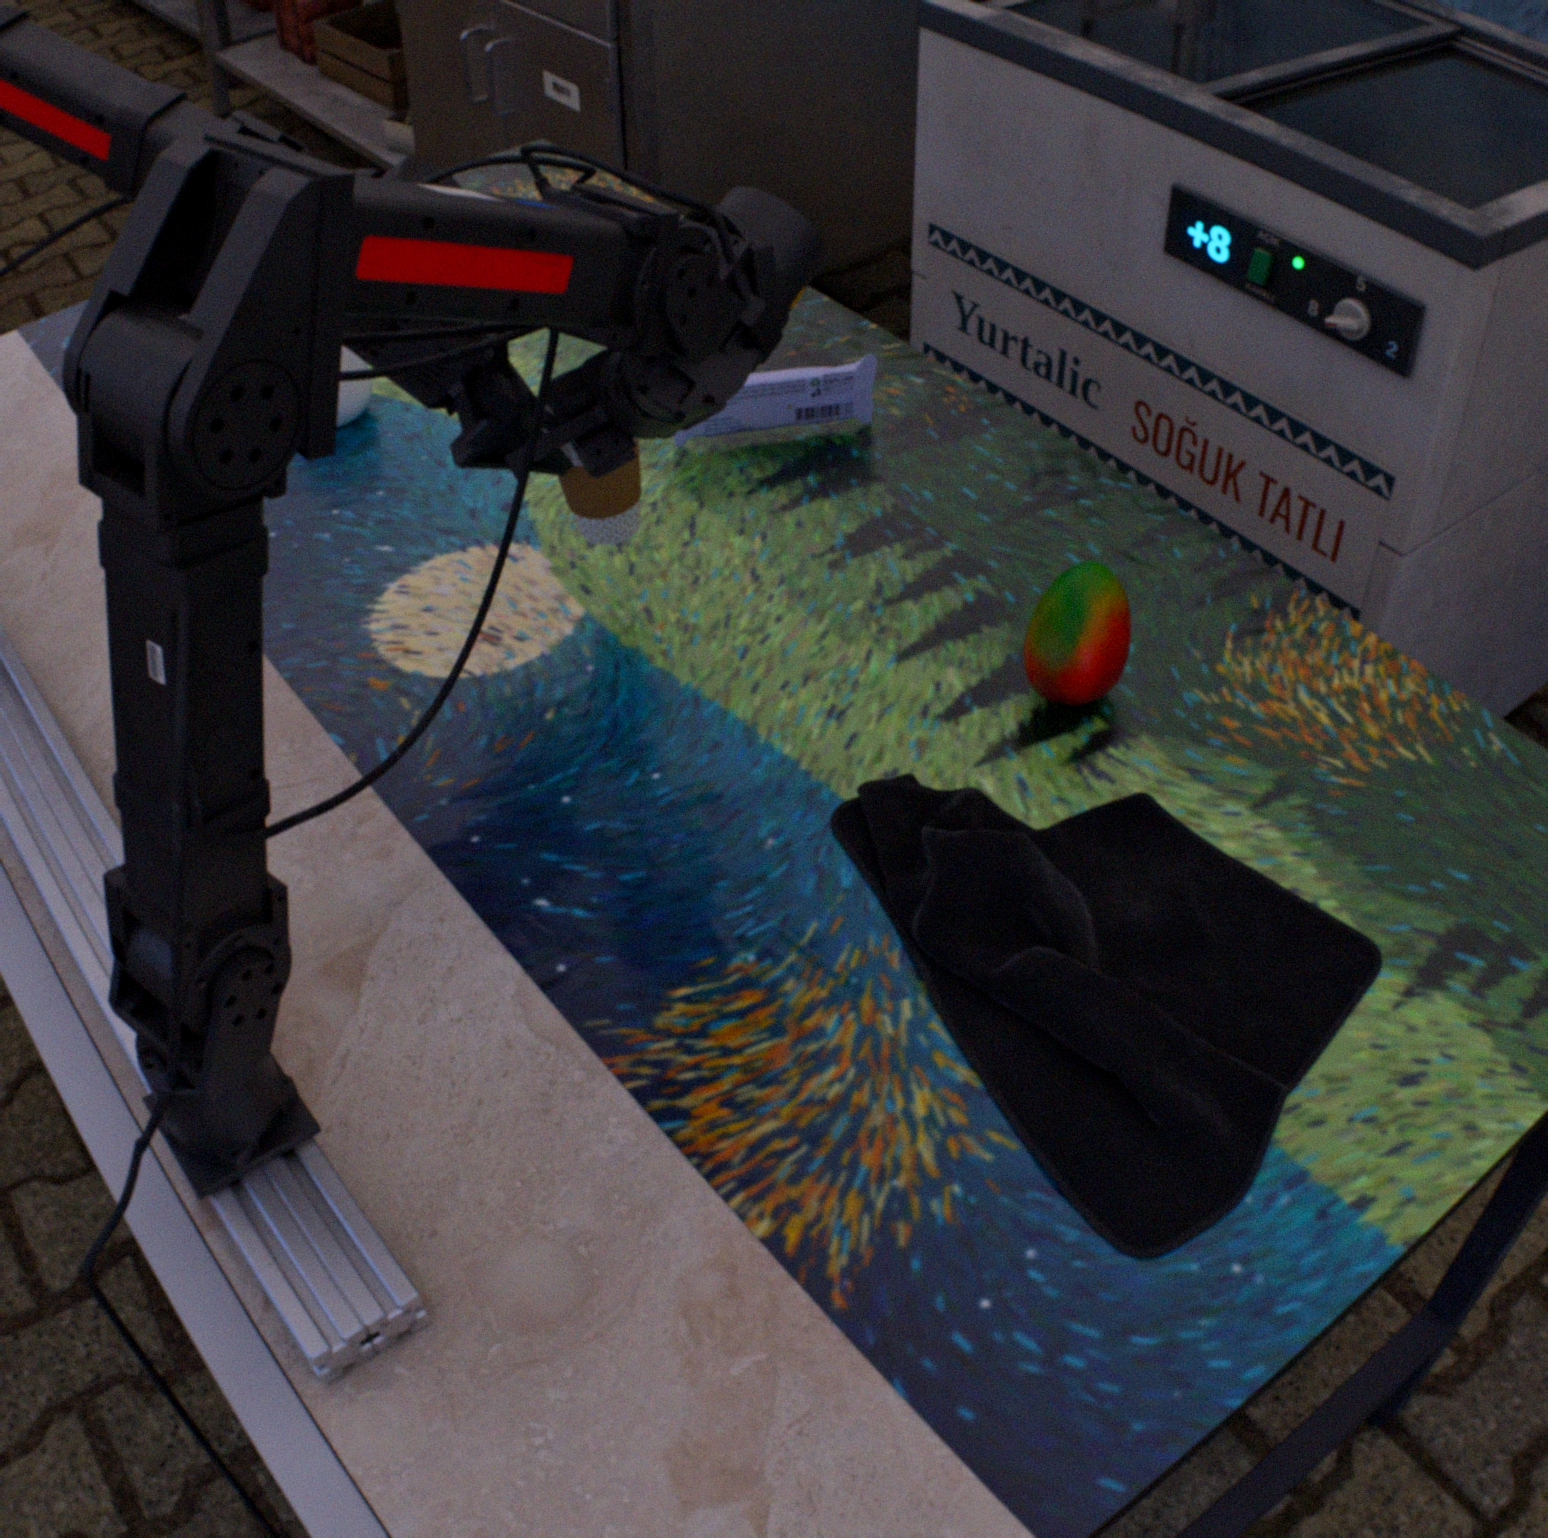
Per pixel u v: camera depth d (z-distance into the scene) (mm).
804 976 887
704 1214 781
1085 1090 826
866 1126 817
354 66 3383
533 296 678
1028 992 851
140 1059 730
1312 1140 803
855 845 953
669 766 1005
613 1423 701
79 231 3302
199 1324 735
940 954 881
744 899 927
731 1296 749
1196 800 979
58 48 841
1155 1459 682
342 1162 801
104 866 907
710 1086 835
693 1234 773
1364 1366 1240
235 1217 742
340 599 1129
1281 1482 1171
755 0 2254
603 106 2263
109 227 3313
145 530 583
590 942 905
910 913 905
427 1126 818
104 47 4256
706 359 807
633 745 1019
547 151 832
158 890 673
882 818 952
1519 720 2119
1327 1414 1211
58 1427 1413
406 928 914
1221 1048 843
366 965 894
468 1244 768
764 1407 707
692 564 1151
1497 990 868
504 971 891
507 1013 870
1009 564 1148
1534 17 1949
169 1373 1466
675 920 916
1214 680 1058
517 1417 703
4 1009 1786
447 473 1240
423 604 1123
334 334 574
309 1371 716
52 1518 1343
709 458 1248
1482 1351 1466
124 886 686
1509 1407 1417
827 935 907
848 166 2551
